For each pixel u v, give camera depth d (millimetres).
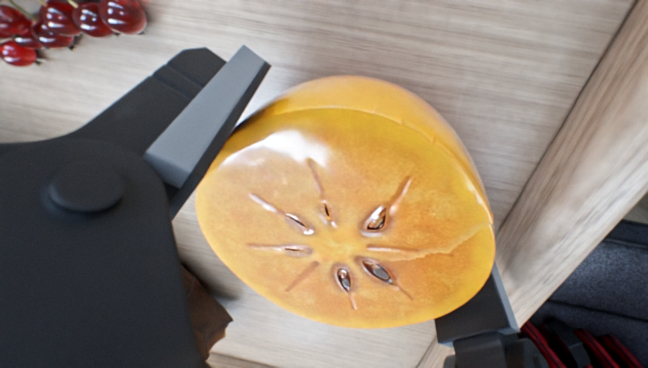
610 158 66
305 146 55
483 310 76
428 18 71
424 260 69
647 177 67
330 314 90
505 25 69
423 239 65
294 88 60
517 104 79
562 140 80
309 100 52
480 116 83
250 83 51
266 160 59
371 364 188
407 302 80
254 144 57
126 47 87
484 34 71
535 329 527
